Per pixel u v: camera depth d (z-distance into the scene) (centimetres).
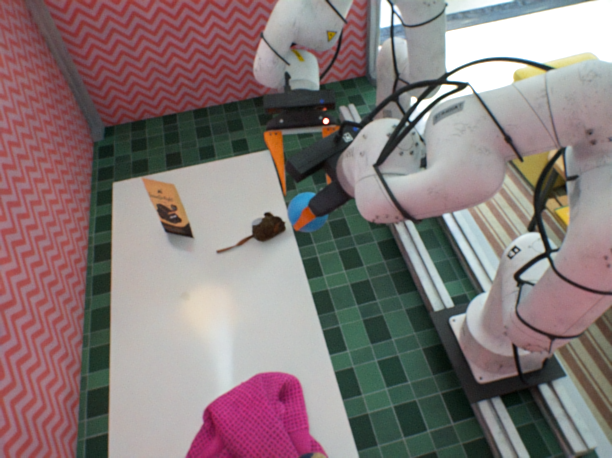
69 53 124.5
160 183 101.7
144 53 129.3
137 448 85.3
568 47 290.1
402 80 97.6
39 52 112.3
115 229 117.3
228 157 131.3
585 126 47.4
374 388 89.8
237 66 138.7
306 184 123.4
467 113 52.2
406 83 97.0
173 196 102.5
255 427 81.5
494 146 51.5
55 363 85.4
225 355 95.3
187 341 97.7
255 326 99.0
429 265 101.2
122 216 119.8
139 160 132.5
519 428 84.0
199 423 87.4
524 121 49.3
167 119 143.1
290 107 84.8
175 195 102.7
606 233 46.1
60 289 94.3
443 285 98.1
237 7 126.4
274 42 86.7
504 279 68.2
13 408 69.7
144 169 130.2
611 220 45.9
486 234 205.5
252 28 131.6
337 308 100.6
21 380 73.4
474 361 85.8
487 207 214.8
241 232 114.6
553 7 318.5
